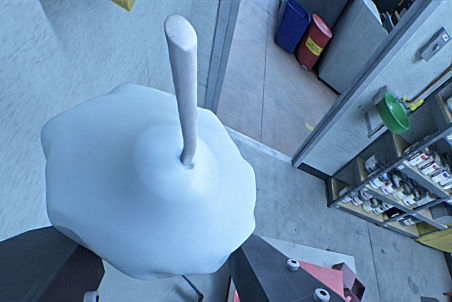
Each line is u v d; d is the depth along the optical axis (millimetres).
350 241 2112
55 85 237
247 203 69
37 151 230
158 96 54
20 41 187
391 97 1251
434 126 1534
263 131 1914
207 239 58
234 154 63
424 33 1022
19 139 205
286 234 1665
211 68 1181
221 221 56
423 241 2831
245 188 66
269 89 2183
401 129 1192
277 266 82
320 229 1914
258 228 1532
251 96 1981
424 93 1303
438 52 1096
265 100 2083
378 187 1853
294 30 2443
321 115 2633
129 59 413
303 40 2576
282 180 1843
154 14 501
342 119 1493
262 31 2491
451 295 3068
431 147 1534
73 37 250
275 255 91
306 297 69
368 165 1784
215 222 54
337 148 1762
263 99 2070
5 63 177
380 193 1836
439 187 1746
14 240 56
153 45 536
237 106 1829
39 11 199
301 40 2623
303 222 1819
